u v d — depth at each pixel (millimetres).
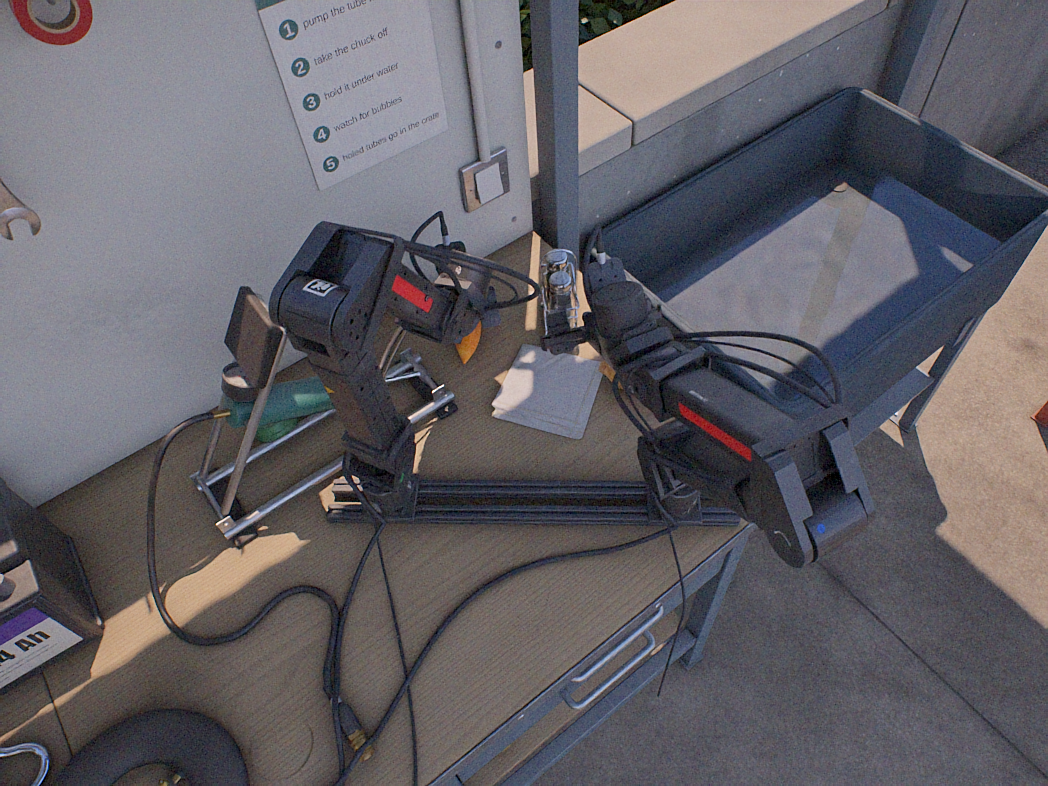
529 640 963
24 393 974
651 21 1611
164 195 922
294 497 1079
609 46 1562
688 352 856
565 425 1142
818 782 1657
